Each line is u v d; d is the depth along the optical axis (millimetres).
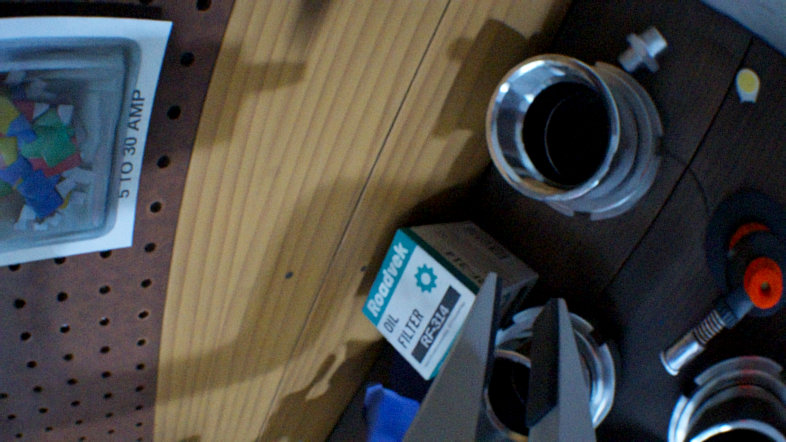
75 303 213
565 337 99
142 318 254
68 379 242
